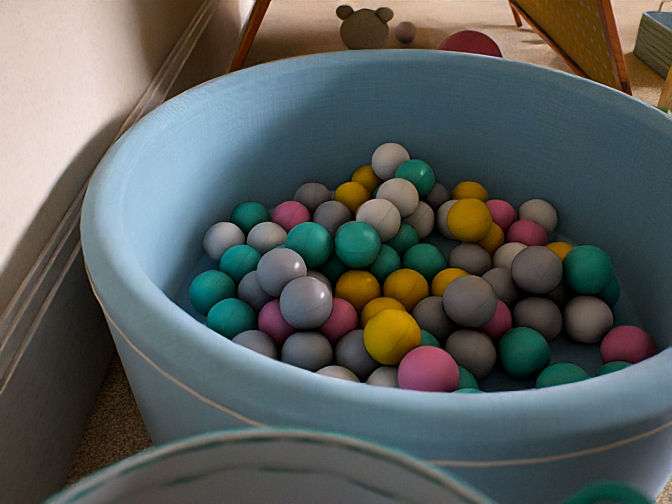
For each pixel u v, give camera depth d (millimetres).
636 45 1765
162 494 301
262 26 2025
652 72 1672
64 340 656
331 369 683
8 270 572
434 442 393
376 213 852
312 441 290
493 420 394
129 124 908
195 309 825
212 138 896
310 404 408
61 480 641
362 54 982
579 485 445
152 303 484
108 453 682
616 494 233
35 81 627
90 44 773
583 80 881
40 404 598
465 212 855
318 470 307
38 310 609
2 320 552
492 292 719
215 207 960
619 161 852
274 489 323
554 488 440
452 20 2076
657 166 782
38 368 595
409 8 2203
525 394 411
